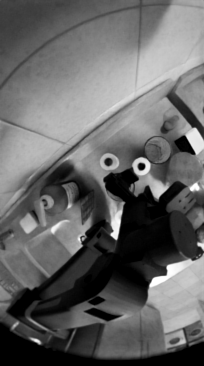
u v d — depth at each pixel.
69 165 0.366
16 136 0.138
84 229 0.389
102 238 0.261
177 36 0.137
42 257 0.452
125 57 0.145
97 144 0.378
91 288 0.076
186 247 0.090
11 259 0.478
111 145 0.400
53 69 0.099
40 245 0.505
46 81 0.106
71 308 0.054
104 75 0.159
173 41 0.149
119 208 0.331
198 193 0.363
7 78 0.069
